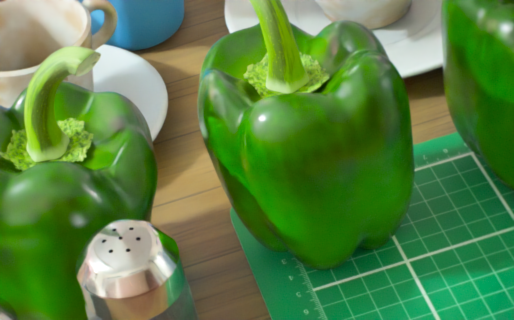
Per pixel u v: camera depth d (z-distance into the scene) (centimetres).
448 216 53.9
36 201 46.0
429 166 56.4
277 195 48.2
